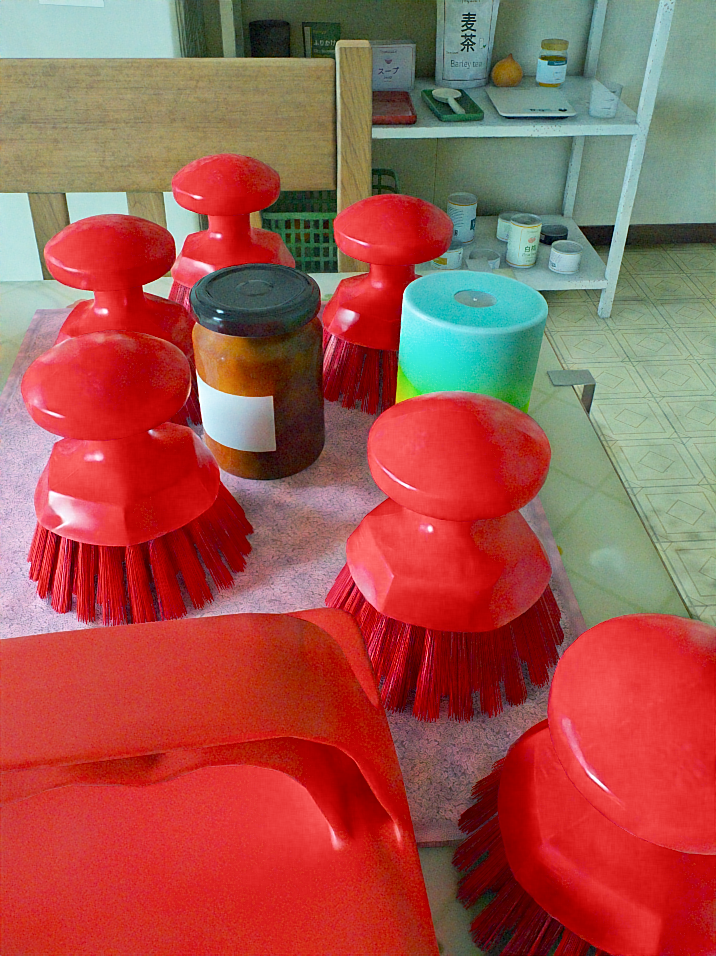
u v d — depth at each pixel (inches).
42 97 27.74
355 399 20.55
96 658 8.48
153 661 8.48
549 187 93.26
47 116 28.03
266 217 77.58
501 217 88.40
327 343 21.06
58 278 17.93
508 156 90.83
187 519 14.99
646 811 8.28
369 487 18.29
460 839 12.10
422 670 13.47
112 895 9.14
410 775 12.88
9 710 7.99
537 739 10.87
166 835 9.65
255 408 17.14
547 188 93.32
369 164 29.10
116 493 14.53
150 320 19.16
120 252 17.65
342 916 9.01
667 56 85.92
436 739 13.38
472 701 13.59
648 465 65.23
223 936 8.84
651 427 69.23
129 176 29.08
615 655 9.27
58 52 58.30
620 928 9.51
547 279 81.58
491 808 11.49
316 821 9.80
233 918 8.98
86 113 28.03
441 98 76.10
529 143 90.17
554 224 88.96
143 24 57.67
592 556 16.92
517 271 82.92
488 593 12.98
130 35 58.01
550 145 90.47
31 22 57.07
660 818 8.23
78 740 7.81
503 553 13.43
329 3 80.64
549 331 81.73
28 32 57.42
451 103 74.74
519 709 13.84
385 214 18.91
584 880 9.64
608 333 81.53
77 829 9.69
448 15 78.18
